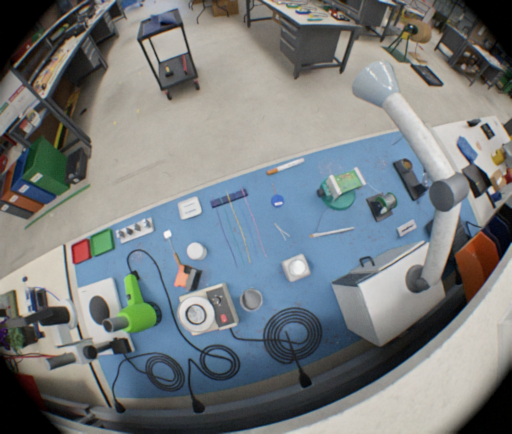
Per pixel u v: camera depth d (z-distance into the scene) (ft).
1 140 6.189
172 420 1.108
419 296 1.174
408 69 7.431
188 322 1.564
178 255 1.952
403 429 0.287
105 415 1.031
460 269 1.112
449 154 2.325
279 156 5.637
